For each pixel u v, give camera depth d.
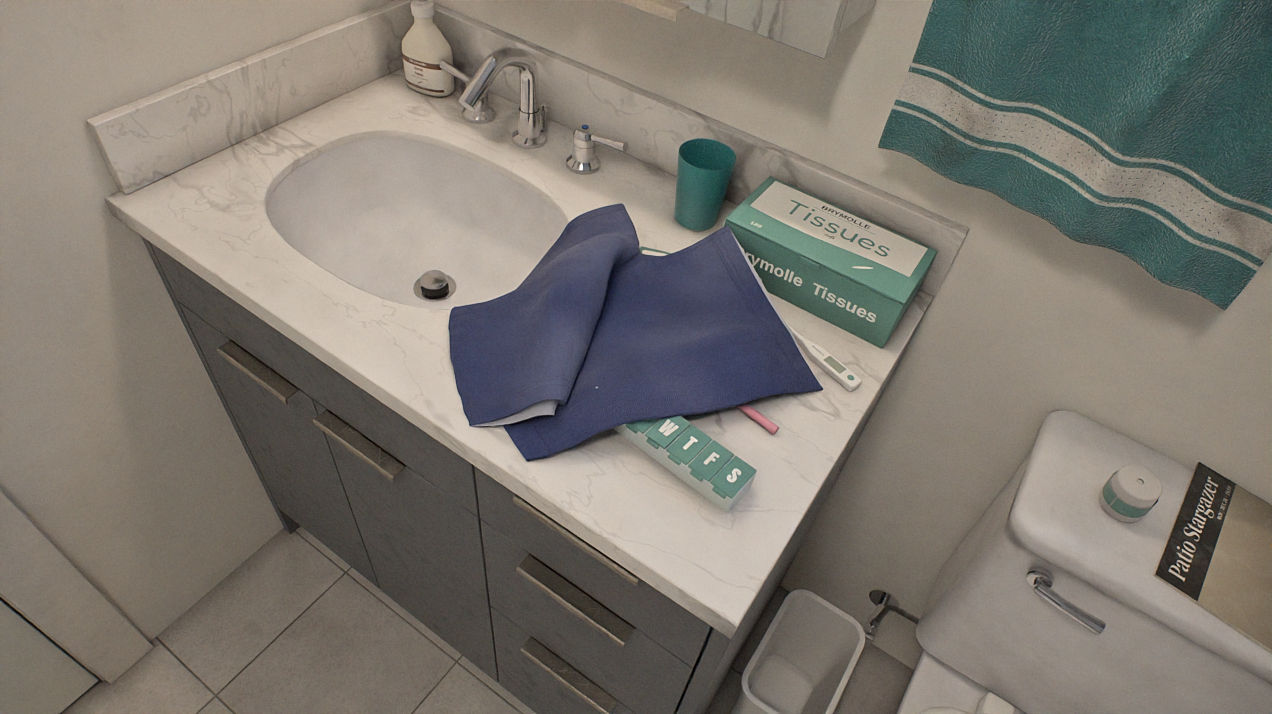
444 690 1.371
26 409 0.964
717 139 0.990
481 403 0.747
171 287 1.034
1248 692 0.788
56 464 1.039
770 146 0.961
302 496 1.297
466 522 0.902
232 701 1.319
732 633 0.635
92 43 0.829
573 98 1.091
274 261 0.868
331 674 1.369
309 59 1.053
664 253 0.918
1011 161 0.745
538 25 1.075
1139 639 0.834
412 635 1.434
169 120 0.924
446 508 0.914
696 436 0.719
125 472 1.148
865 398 0.813
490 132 1.101
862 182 0.925
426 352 0.795
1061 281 0.858
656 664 0.824
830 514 1.348
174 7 0.886
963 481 1.121
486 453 0.715
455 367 0.778
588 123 1.103
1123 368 0.875
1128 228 0.716
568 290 0.794
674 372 0.776
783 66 0.900
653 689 0.875
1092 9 0.629
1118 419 0.917
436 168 1.113
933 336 1.002
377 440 0.913
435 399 0.754
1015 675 1.002
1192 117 0.629
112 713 1.283
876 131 0.881
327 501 1.219
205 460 1.281
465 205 1.130
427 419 0.738
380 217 1.146
